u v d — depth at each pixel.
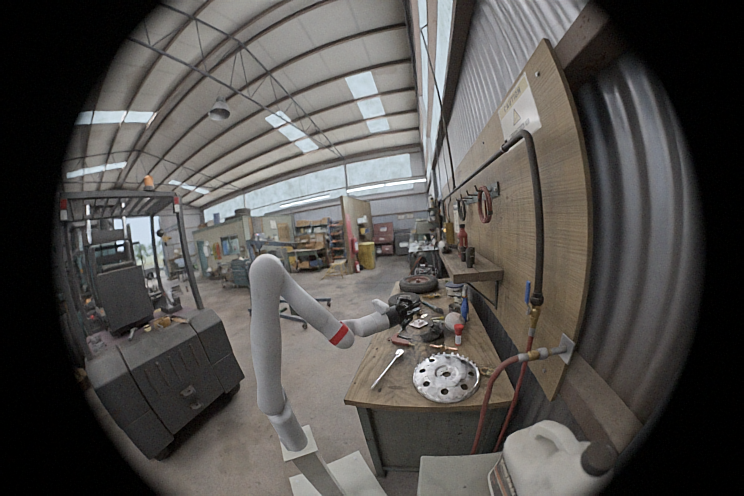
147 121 3.358
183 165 6.738
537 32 0.279
